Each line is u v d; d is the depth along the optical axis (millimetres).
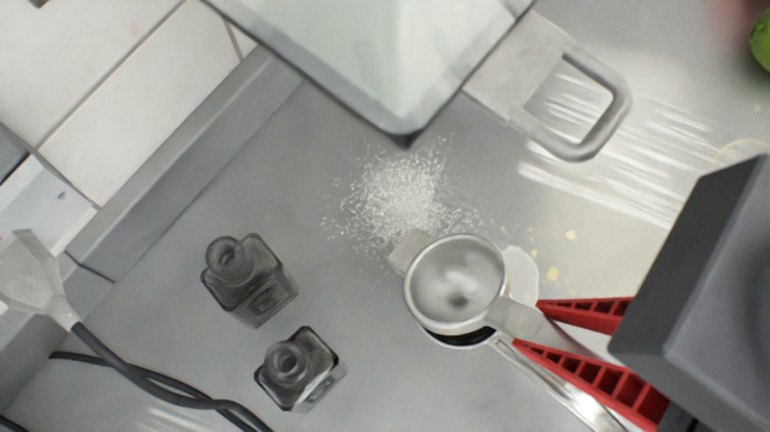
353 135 566
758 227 179
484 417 494
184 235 546
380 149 561
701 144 550
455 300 447
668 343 170
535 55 266
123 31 387
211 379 511
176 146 494
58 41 350
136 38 400
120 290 535
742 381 170
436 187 549
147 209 502
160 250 543
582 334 509
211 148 524
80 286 491
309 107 576
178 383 505
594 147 252
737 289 175
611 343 196
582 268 524
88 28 363
